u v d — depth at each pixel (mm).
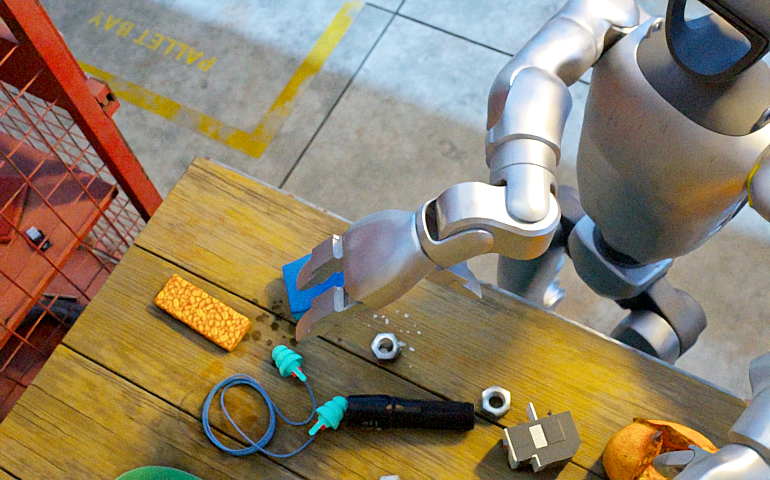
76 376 922
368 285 678
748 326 1835
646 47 806
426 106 2168
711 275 1897
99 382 917
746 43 727
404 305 939
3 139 1232
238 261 978
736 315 1848
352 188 2064
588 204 1015
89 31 2362
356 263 694
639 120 814
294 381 905
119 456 877
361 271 686
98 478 868
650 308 1125
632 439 788
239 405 895
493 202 648
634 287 1086
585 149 938
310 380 904
